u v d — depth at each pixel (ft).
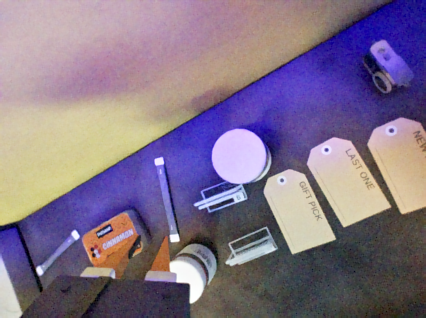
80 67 0.461
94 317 0.462
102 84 0.544
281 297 0.980
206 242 1.069
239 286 1.031
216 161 0.786
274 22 0.626
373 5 0.807
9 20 0.318
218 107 1.032
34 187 0.994
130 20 0.410
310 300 0.947
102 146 0.907
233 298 1.041
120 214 1.119
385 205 0.854
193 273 0.891
